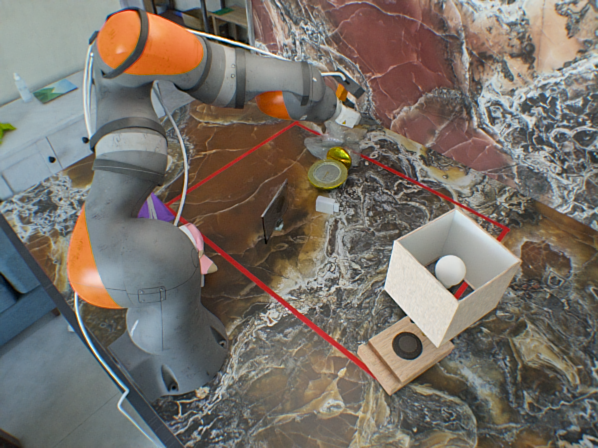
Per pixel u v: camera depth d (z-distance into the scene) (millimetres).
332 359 1042
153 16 750
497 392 974
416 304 849
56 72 2274
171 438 914
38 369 1900
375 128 1724
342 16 1554
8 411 1758
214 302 1160
